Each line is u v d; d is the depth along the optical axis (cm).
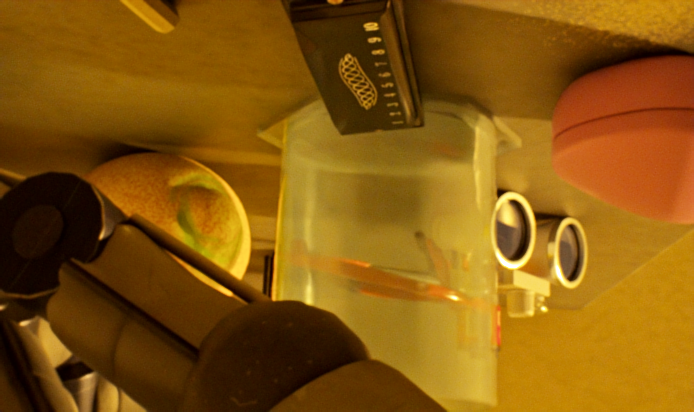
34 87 34.6
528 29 28.6
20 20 29.6
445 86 32.9
